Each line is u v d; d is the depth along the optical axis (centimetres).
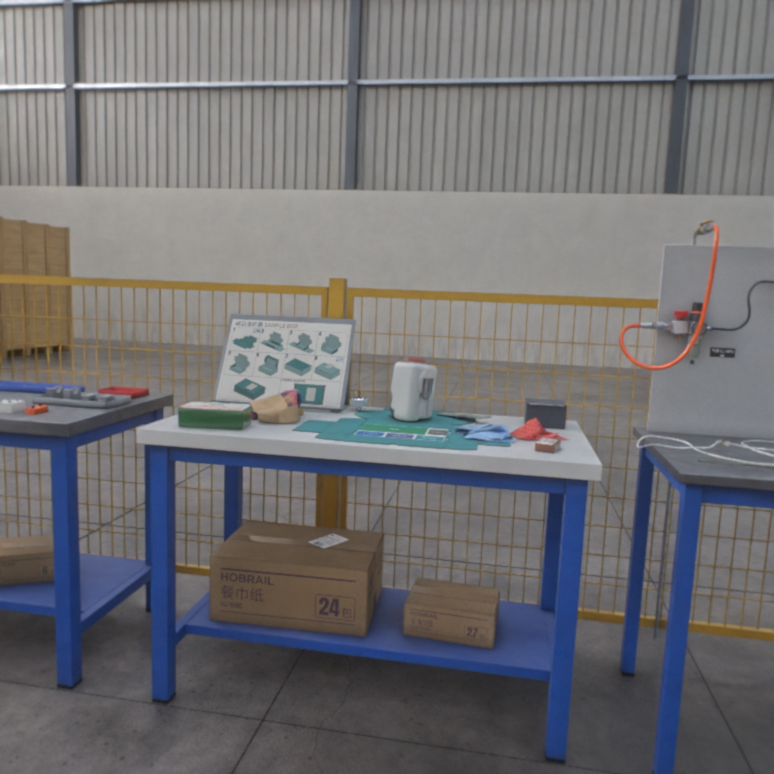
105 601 215.0
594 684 211.4
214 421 182.1
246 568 201.3
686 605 161.4
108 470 432.9
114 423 212.4
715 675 219.3
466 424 205.2
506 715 193.8
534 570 299.1
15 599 213.9
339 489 239.6
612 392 915.6
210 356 1186.8
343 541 217.7
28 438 190.7
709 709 200.6
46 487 391.8
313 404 217.5
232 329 231.5
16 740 175.1
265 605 202.0
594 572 299.5
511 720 191.6
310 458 176.9
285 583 200.2
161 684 192.1
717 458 172.3
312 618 200.4
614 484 447.4
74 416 193.7
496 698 201.9
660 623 224.0
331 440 175.5
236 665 214.1
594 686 210.3
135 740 176.9
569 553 167.2
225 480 235.2
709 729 191.1
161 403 234.1
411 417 201.7
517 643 198.9
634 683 212.8
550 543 218.2
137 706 191.2
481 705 198.1
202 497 384.7
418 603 199.0
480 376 1043.5
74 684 198.5
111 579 231.2
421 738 182.2
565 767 173.1
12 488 387.4
